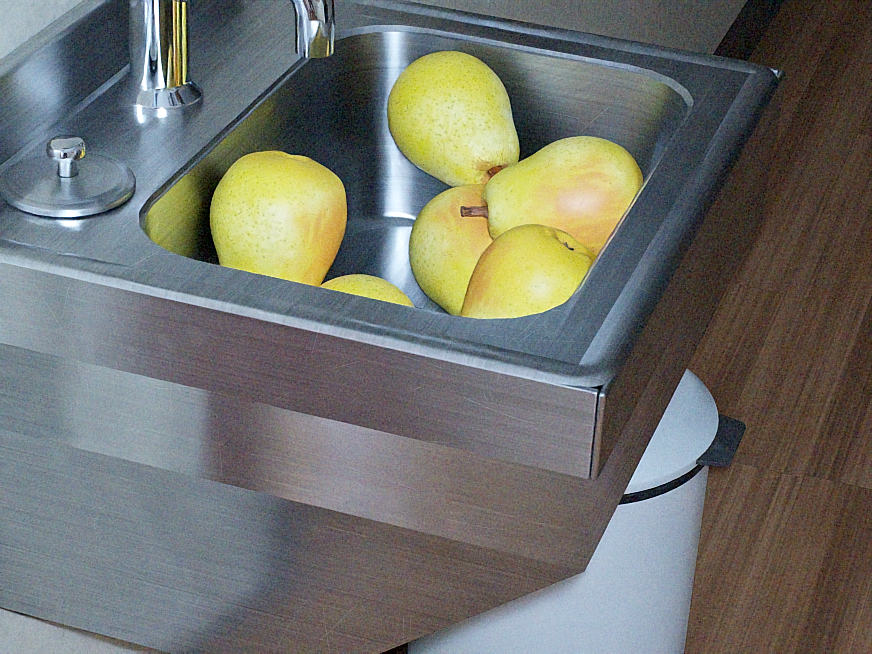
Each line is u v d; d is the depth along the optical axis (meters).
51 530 1.140
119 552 1.132
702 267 1.142
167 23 1.167
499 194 1.186
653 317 1.032
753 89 1.255
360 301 1.018
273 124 1.233
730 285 2.773
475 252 1.215
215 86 1.224
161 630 1.173
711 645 2.128
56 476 1.102
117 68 1.230
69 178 1.095
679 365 1.149
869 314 2.725
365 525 1.042
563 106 1.302
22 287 1.040
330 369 1.002
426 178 1.349
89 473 1.090
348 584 1.082
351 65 1.315
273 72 1.245
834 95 3.320
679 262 1.072
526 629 1.789
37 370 1.063
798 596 2.205
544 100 1.304
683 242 1.085
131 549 1.126
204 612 1.146
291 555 1.081
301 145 1.276
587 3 2.355
